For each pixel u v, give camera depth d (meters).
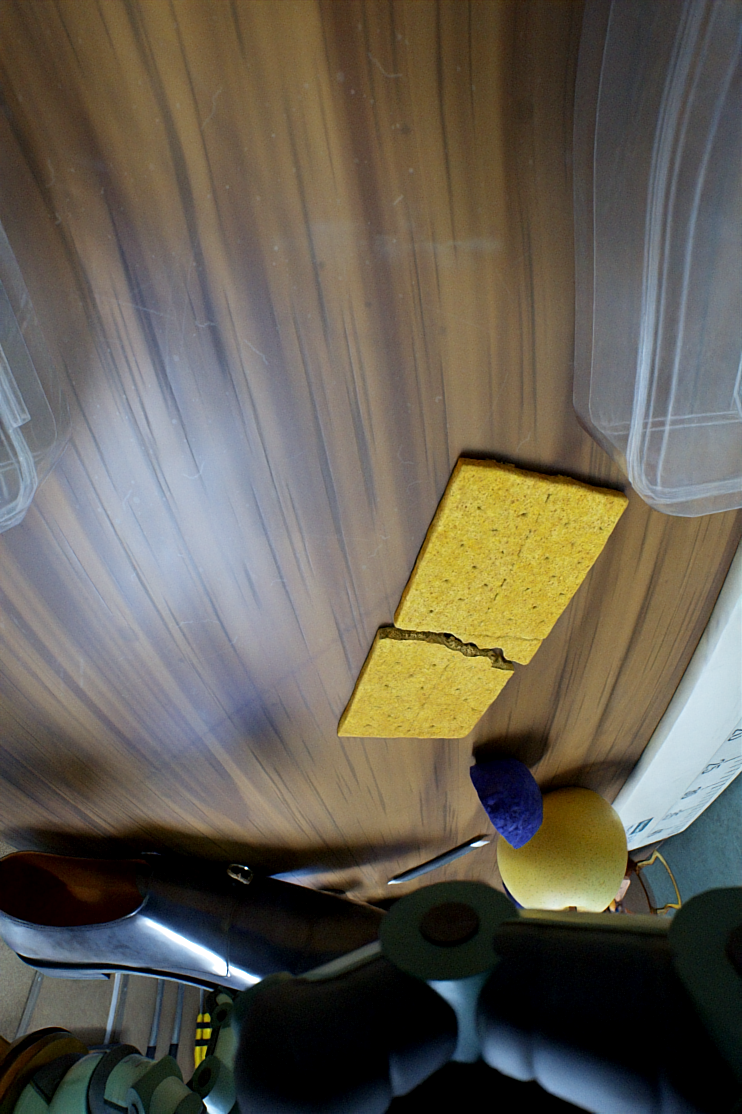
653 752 0.262
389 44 0.069
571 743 0.251
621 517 0.152
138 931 0.248
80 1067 0.152
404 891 0.427
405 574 0.158
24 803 0.251
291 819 0.275
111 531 0.135
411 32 0.068
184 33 0.065
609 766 0.284
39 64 0.066
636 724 0.250
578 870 0.241
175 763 0.222
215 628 0.165
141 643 0.166
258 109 0.074
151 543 0.140
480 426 0.127
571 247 0.097
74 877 0.320
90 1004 1.562
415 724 0.206
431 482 0.137
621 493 0.142
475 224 0.093
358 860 0.341
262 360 0.110
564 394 0.122
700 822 0.418
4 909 0.282
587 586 0.171
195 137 0.076
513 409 0.124
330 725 0.209
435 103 0.076
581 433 0.131
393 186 0.087
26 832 0.283
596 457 0.136
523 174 0.086
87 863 0.306
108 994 1.669
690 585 0.179
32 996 1.329
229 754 0.219
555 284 0.103
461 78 0.073
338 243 0.095
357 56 0.070
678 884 0.461
